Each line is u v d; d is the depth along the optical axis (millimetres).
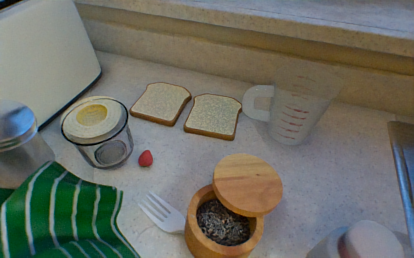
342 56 470
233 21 467
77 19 463
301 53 493
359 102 506
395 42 402
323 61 479
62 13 427
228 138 443
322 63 475
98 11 584
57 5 416
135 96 530
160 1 488
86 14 602
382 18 436
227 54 529
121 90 544
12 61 373
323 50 474
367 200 374
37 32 395
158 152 431
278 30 451
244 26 467
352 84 483
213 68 568
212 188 323
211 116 472
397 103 480
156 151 433
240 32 504
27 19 378
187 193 380
